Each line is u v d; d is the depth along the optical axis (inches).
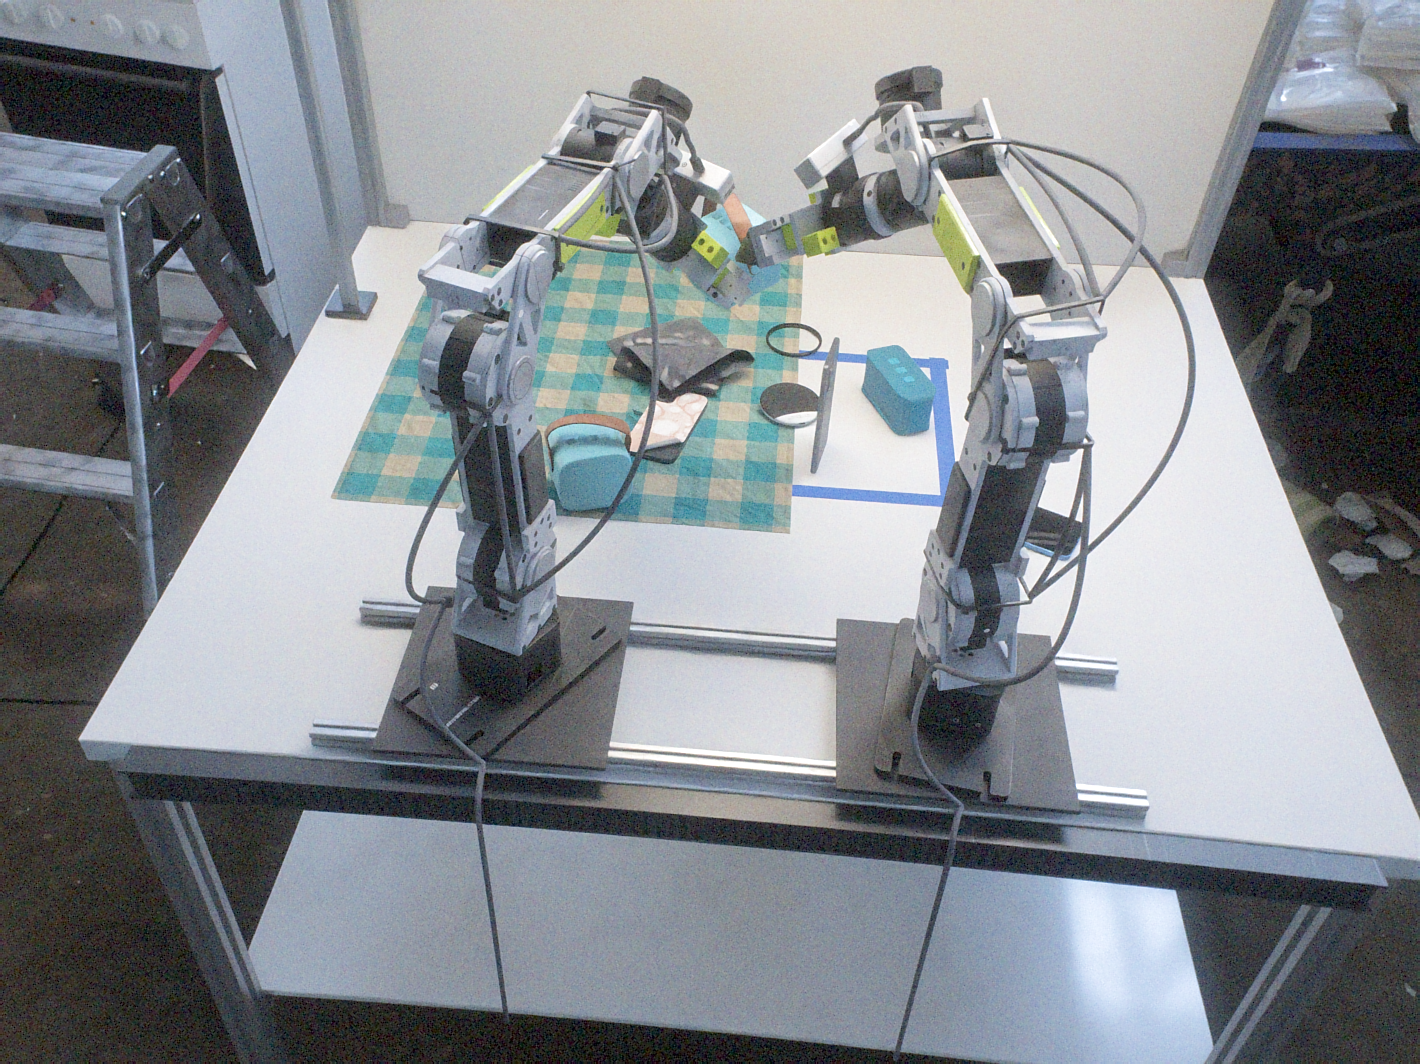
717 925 69.74
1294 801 49.21
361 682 52.29
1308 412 106.91
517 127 75.28
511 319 39.74
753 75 71.97
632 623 54.09
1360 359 127.31
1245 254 141.83
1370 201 94.22
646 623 54.03
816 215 48.99
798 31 70.17
